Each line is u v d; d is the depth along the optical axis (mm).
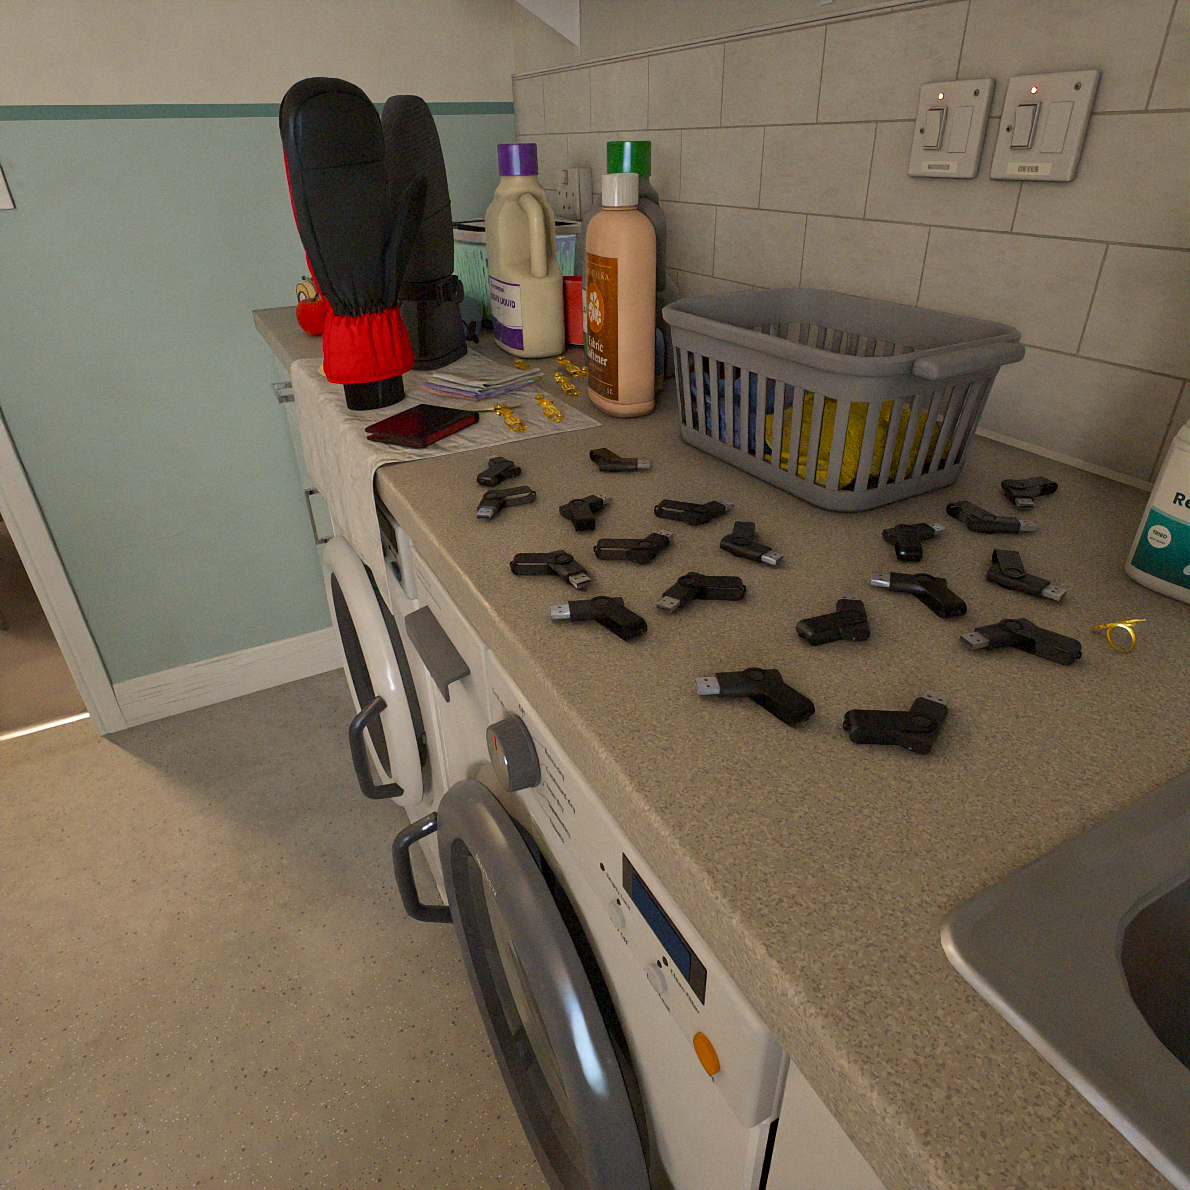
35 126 1334
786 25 956
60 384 1512
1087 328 731
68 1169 1052
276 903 1418
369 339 927
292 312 1573
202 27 1379
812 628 507
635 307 866
